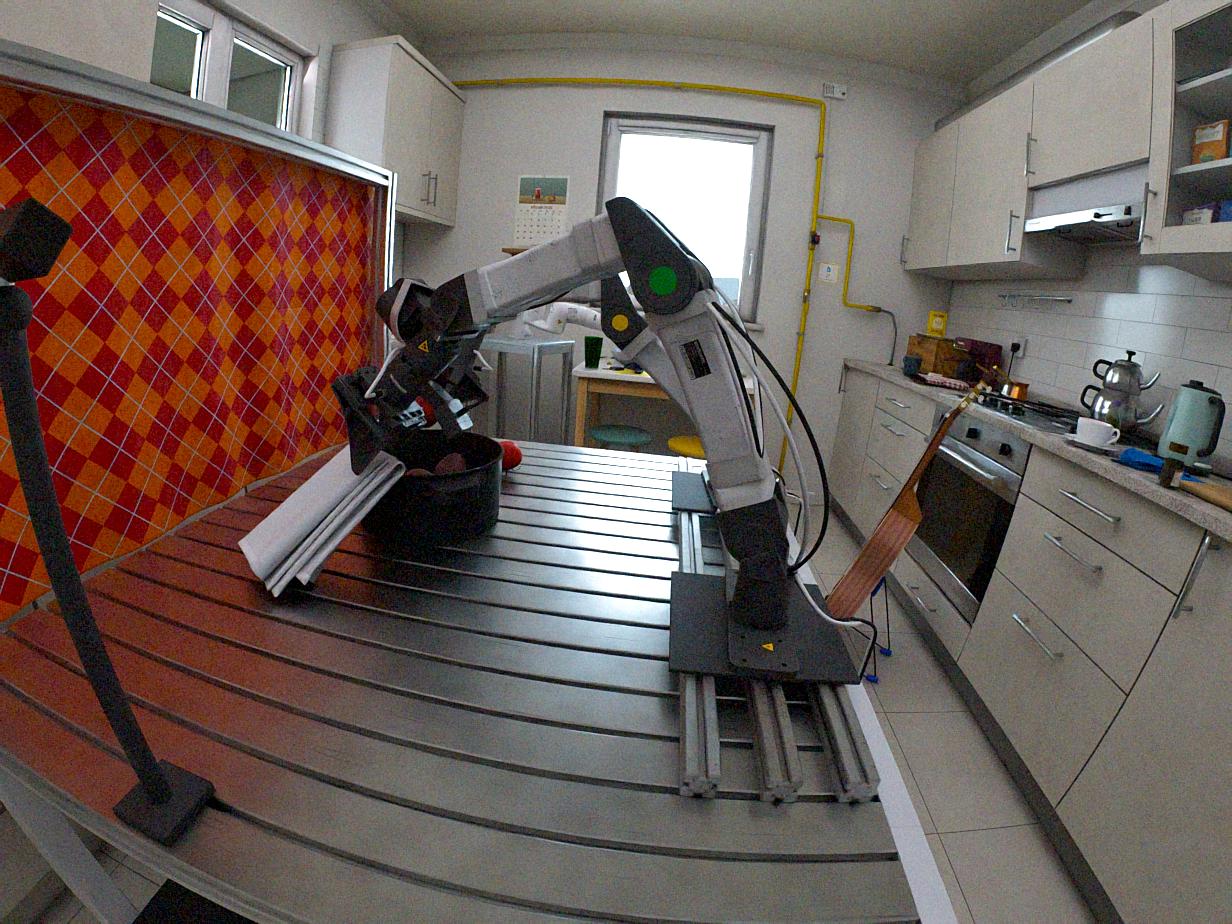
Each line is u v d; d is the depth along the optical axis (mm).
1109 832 694
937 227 2219
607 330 842
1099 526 931
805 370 2866
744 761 415
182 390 691
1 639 376
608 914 280
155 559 598
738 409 496
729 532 521
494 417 3141
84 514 528
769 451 3027
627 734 449
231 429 819
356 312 1167
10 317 169
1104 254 1429
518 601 638
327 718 414
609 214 467
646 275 471
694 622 562
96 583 516
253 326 836
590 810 360
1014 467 1281
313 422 1073
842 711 441
